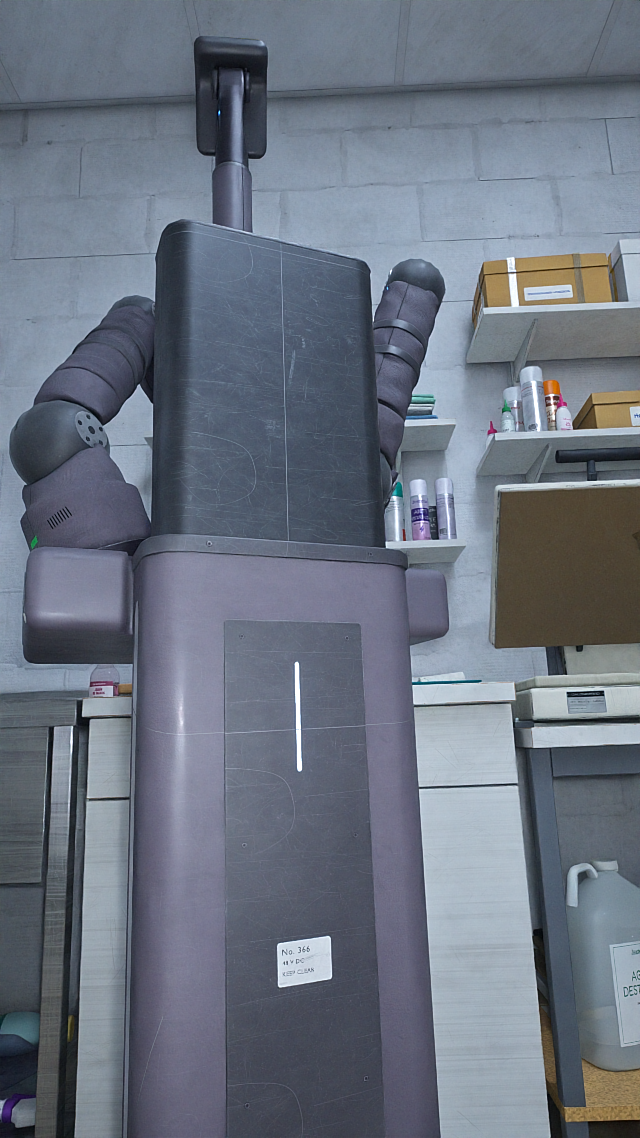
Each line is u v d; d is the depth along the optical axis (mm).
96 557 689
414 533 1821
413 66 2225
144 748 599
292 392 720
